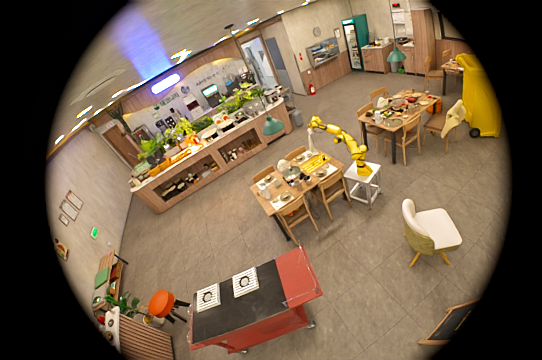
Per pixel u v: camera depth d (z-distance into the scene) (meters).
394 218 2.772
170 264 3.691
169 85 6.809
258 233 3.488
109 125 6.639
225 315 1.730
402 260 2.334
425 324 1.771
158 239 4.388
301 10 5.887
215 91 7.286
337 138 2.693
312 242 2.986
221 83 7.737
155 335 2.310
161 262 3.816
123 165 7.263
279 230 3.370
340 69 7.463
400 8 5.020
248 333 2.122
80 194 4.307
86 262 3.439
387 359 1.687
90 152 5.582
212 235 3.864
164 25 0.578
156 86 6.638
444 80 4.183
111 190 5.691
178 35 0.931
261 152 5.536
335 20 6.478
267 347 2.167
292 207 2.630
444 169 3.006
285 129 5.621
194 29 1.011
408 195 2.944
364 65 6.951
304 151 3.553
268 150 5.476
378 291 2.195
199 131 5.331
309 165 3.145
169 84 6.795
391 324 1.907
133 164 7.713
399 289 2.121
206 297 1.896
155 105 7.069
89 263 3.502
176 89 7.143
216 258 3.416
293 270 1.833
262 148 5.579
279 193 2.926
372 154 3.881
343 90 6.611
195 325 1.744
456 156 3.082
